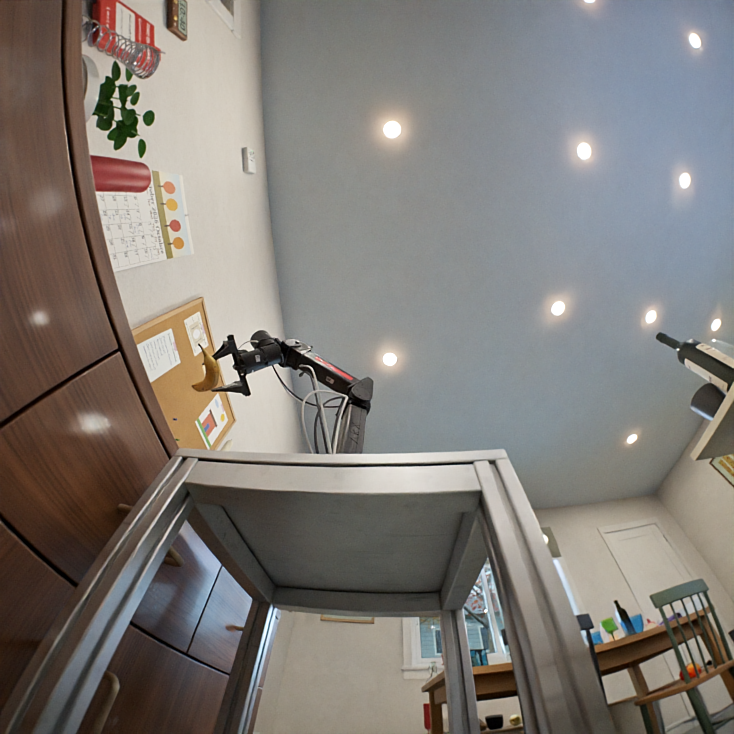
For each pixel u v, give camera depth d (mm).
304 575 440
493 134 1383
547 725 90
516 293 1855
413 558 388
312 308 1988
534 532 202
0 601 111
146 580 197
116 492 261
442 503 260
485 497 241
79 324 221
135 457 296
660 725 678
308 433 2553
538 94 1229
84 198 203
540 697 104
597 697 94
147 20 444
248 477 279
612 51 1001
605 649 842
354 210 1661
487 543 227
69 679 99
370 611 430
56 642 113
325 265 1838
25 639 118
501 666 882
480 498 255
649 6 765
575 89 1176
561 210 1559
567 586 2162
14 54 85
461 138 1413
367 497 259
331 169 1543
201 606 383
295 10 1052
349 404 671
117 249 620
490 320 1963
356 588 457
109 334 260
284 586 476
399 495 256
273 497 269
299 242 1769
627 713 961
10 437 150
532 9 959
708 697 922
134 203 650
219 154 1039
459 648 361
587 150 1348
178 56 643
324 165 1532
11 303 150
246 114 1194
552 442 2498
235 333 1356
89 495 224
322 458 300
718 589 1653
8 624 110
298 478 278
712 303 1708
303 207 1659
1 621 105
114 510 254
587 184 1455
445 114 1351
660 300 1764
